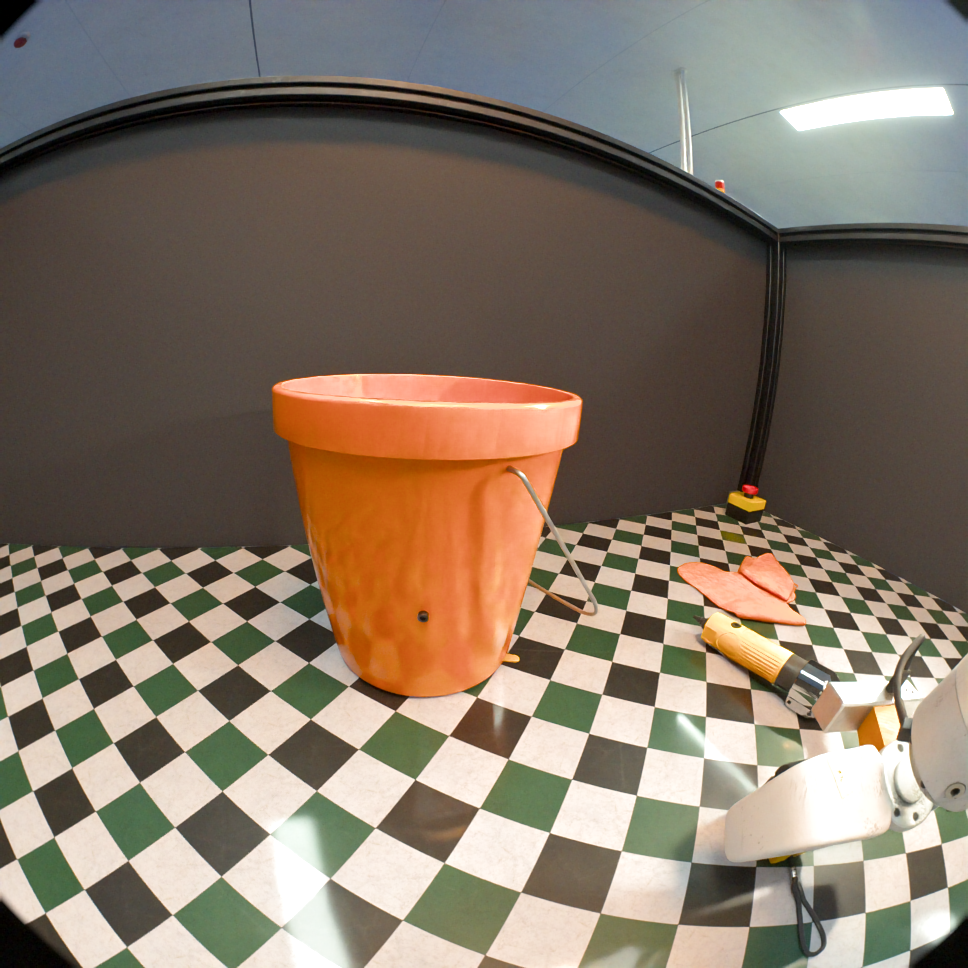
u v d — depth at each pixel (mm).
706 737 285
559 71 1589
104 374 403
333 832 187
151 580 421
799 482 800
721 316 767
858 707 144
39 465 378
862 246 547
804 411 778
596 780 252
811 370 747
